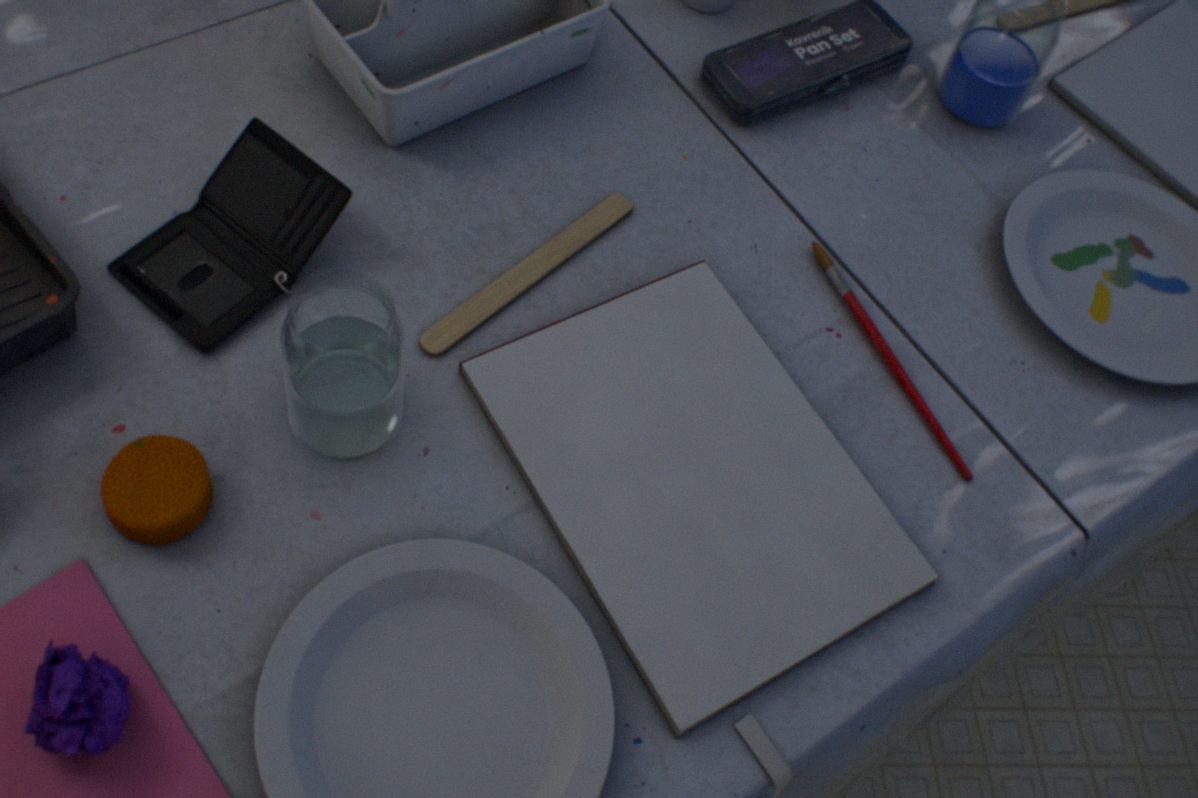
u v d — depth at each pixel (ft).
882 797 4.992
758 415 2.977
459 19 3.440
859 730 2.709
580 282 3.173
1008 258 3.346
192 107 3.320
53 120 3.227
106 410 2.777
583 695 2.507
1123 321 3.346
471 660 2.560
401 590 2.604
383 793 2.387
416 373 2.948
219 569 2.608
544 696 2.540
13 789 2.300
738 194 3.424
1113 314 3.355
